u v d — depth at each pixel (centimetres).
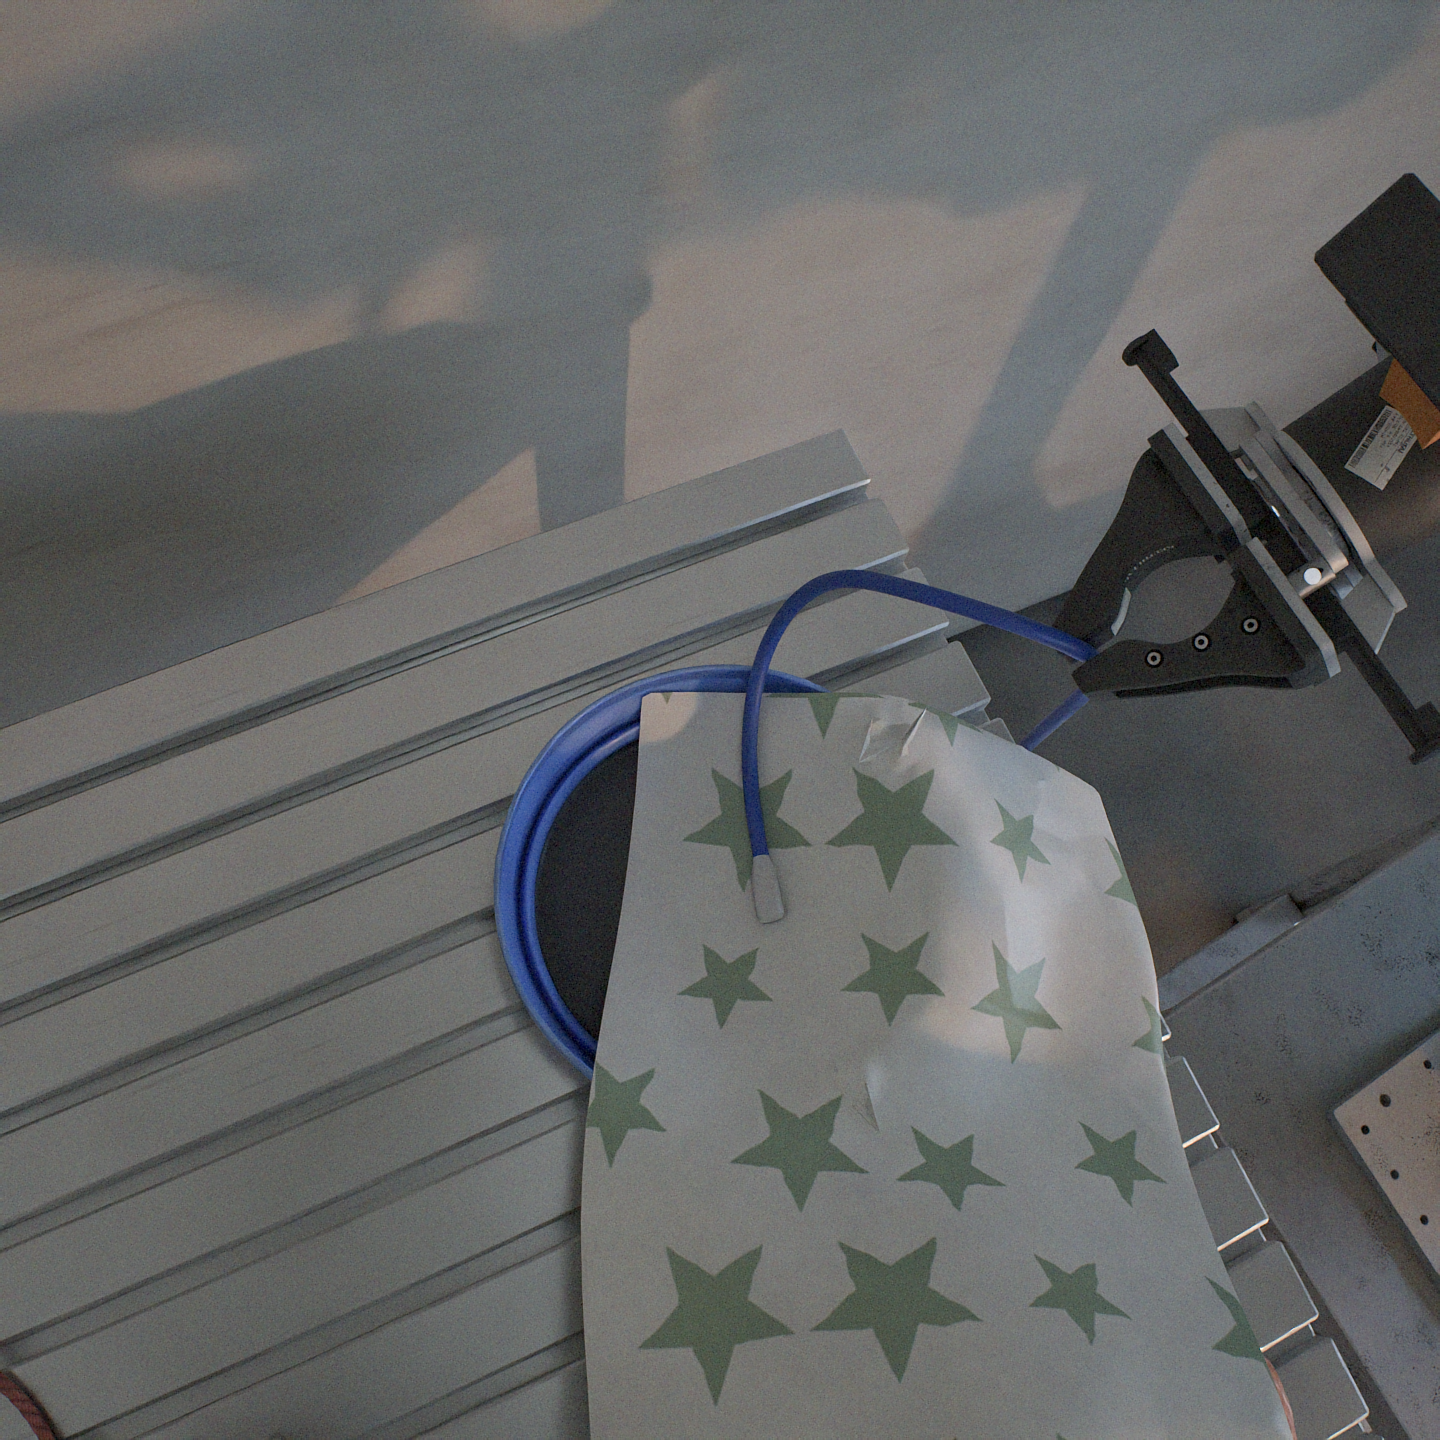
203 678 52.5
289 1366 44.6
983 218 73.2
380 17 45.1
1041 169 71.1
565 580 55.6
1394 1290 81.5
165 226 49.3
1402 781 147.7
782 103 57.9
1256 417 41.6
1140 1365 37.5
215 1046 47.4
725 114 57.0
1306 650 38.2
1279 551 40.3
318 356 60.1
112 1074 47.7
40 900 49.8
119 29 41.0
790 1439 36.4
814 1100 45.2
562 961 49.4
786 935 49.4
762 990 48.3
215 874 49.6
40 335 51.4
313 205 51.7
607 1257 42.0
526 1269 45.5
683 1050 46.4
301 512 70.9
